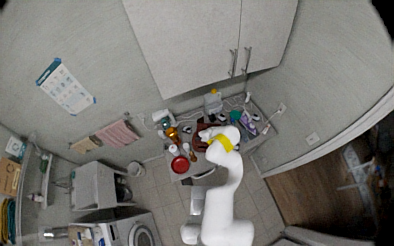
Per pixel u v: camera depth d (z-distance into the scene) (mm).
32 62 247
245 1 268
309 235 530
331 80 310
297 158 710
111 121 918
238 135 387
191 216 506
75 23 282
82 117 740
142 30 288
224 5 279
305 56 410
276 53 527
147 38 316
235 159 378
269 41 448
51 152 815
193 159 908
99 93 670
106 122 901
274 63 596
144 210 1470
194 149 954
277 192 1302
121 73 638
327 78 330
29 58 218
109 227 633
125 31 451
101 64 531
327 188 1018
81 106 665
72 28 291
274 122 924
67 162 1031
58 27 238
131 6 212
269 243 917
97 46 440
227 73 567
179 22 305
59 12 188
